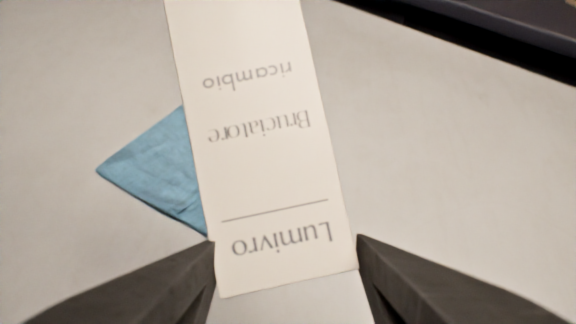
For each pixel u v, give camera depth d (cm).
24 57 62.0
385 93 57.8
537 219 44.5
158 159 48.6
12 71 59.7
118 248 41.5
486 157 50.2
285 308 37.8
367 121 54.0
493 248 42.1
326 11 71.9
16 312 37.2
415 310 9.4
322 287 39.1
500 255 41.6
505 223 44.1
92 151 49.9
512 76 60.7
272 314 37.4
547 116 55.2
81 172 47.8
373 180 47.7
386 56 63.5
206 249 12.7
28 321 8.0
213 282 13.5
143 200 45.4
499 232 43.4
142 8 71.7
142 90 57.4
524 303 8.4
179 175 47.1
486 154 50.6
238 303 38.0
